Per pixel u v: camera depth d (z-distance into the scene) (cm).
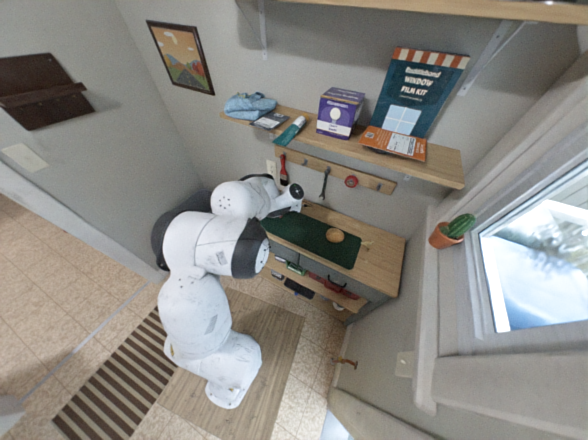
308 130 66.6
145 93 105.6
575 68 39.6
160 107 115.0
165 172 133.3
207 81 88.0
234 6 63.9
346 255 90.2
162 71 98.7
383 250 93.4
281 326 80.1
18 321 141.1
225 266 30.3
